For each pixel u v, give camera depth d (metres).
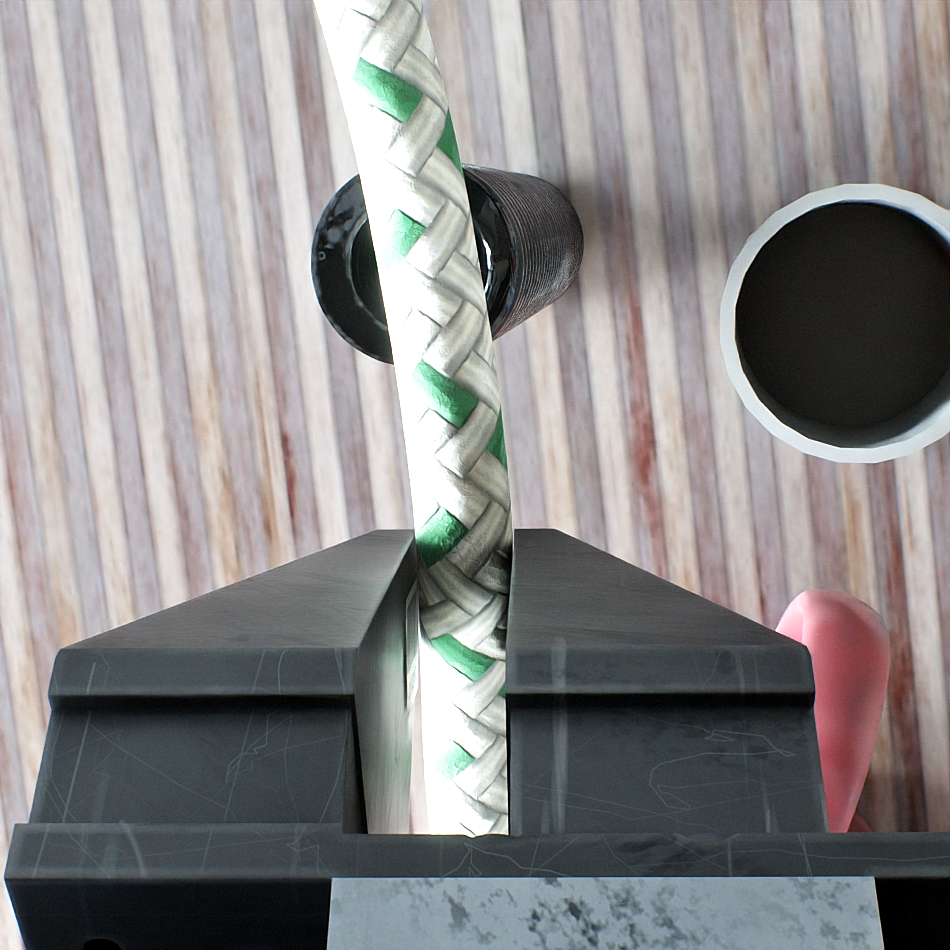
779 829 0.162
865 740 0.318
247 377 0.403
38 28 0.398
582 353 0.395
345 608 0.196
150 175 0.400
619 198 0.391
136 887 0.157
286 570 0.224
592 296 0.394
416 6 0.239
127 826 0.159
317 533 0.405
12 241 0.404
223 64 0.396
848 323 0.387
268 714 0.172
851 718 0.319
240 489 0.406
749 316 0.388
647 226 0.391
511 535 0.253
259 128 0.396
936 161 0.384
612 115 0.389
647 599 0.200
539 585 0.210
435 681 0.262
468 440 0.244
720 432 0.395
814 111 0.385
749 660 0.172
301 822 0.164
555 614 0.191
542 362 0.396
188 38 0.396
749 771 0.166
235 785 0.166
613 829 0.163
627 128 0.389
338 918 0.153
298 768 0.168
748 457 0.395
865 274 0.385
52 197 0.402
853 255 0.385
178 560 0.409
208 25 0.395
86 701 0.172
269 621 0.188
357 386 0.401
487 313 0.245
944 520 0.392
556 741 0.169
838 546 0.395
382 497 0.403
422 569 0.254
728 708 0.171
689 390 0.394
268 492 0.405
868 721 0.320
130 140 0.399
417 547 0.253
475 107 0.392
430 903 0.154
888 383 0.387
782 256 0.386
